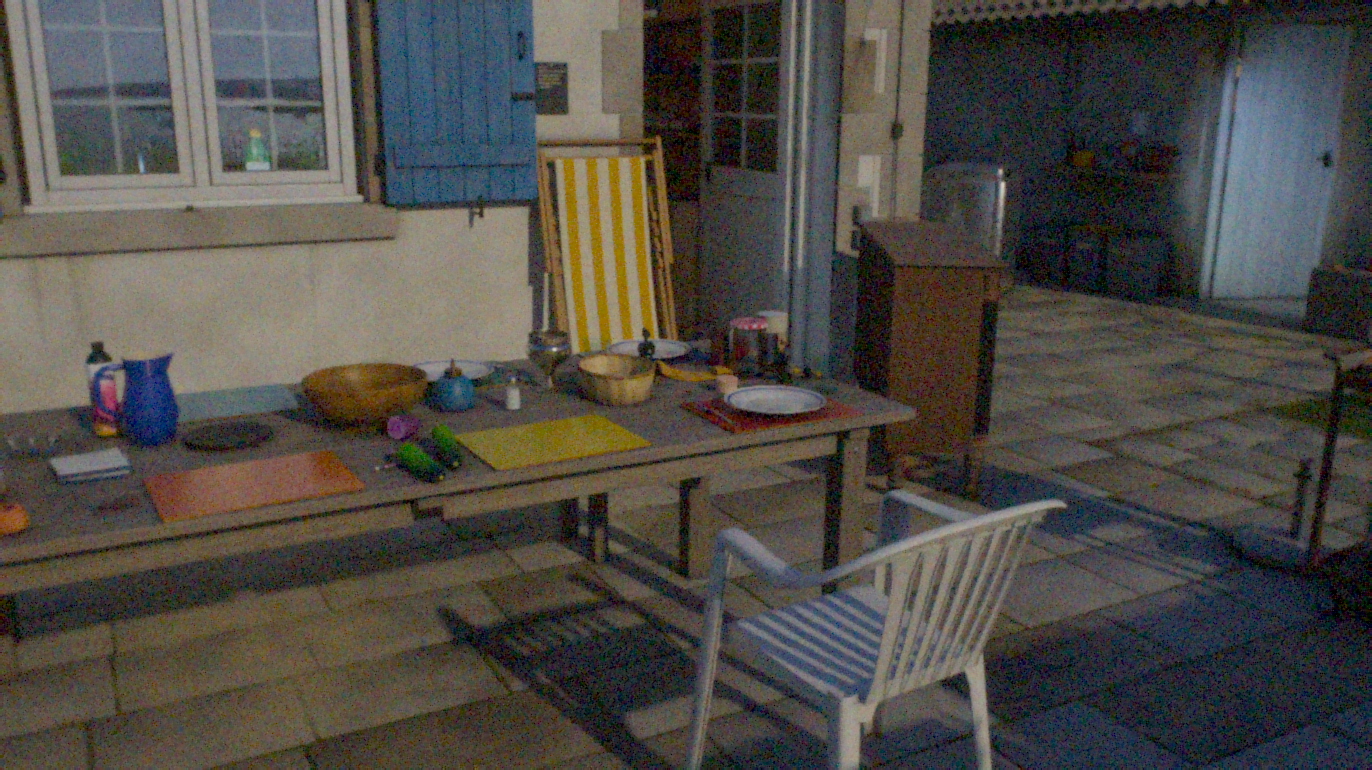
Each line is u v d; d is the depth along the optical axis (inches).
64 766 101.42
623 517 162.53
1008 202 338.60
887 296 169.85
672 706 112.31
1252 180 337.17
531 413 107.37
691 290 269.13
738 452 104.80
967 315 163.14
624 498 170.20
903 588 77.03
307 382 102.37
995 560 148.57
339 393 97.21
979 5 406.41
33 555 75.54
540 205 188.13
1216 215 338.89
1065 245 365.54
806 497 171.33
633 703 112.80
